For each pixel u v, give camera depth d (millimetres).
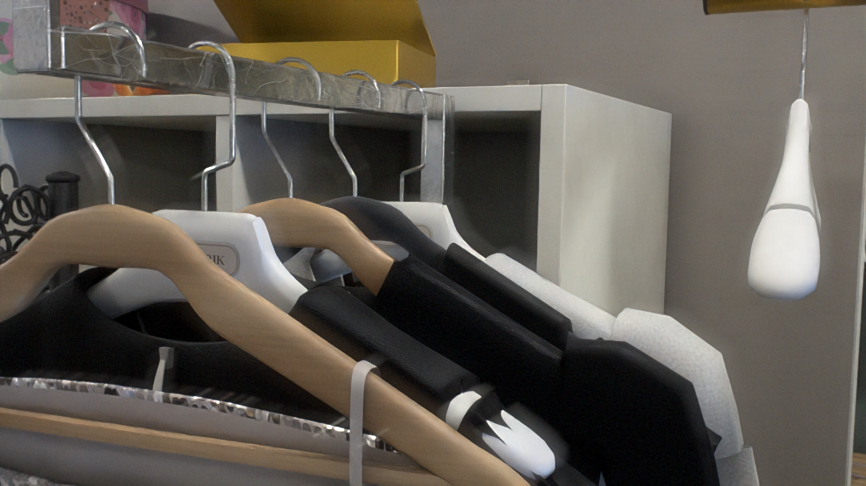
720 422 575
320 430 416
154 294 515
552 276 744
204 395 476
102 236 437
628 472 493
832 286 1012
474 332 522
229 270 484
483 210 1178
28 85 1157
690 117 1073
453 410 418
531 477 404
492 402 426
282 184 972
